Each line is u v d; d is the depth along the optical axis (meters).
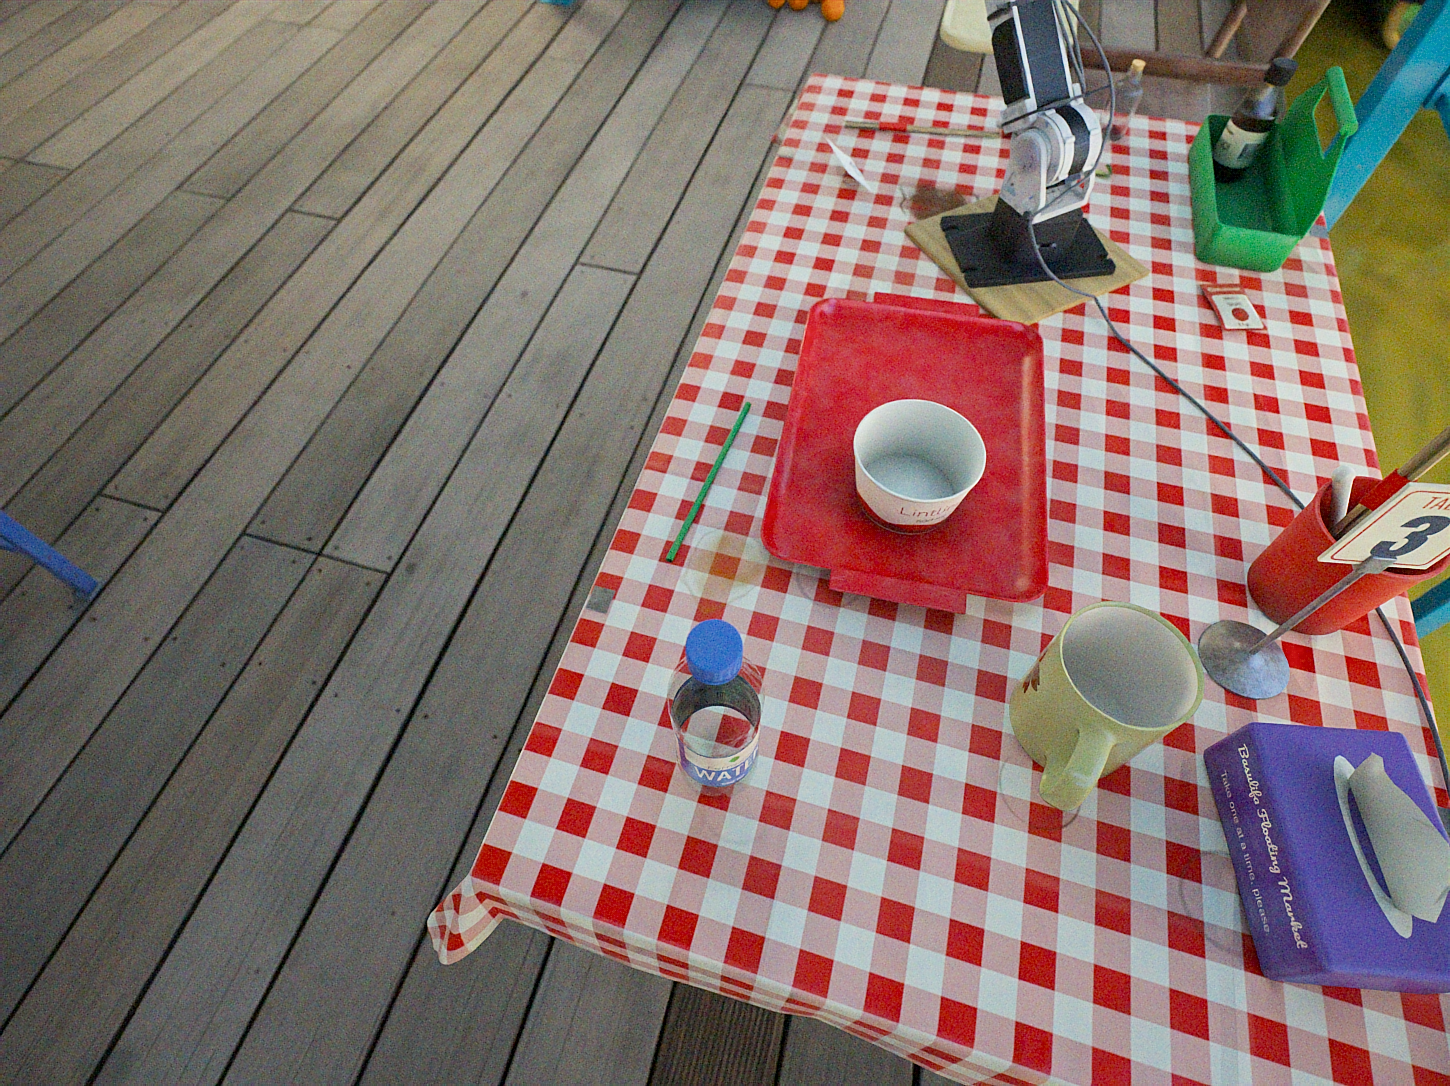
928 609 0.715
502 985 1.193
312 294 2.093
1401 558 0.535
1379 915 0.503
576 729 0.660
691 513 0.771
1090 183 0.896
